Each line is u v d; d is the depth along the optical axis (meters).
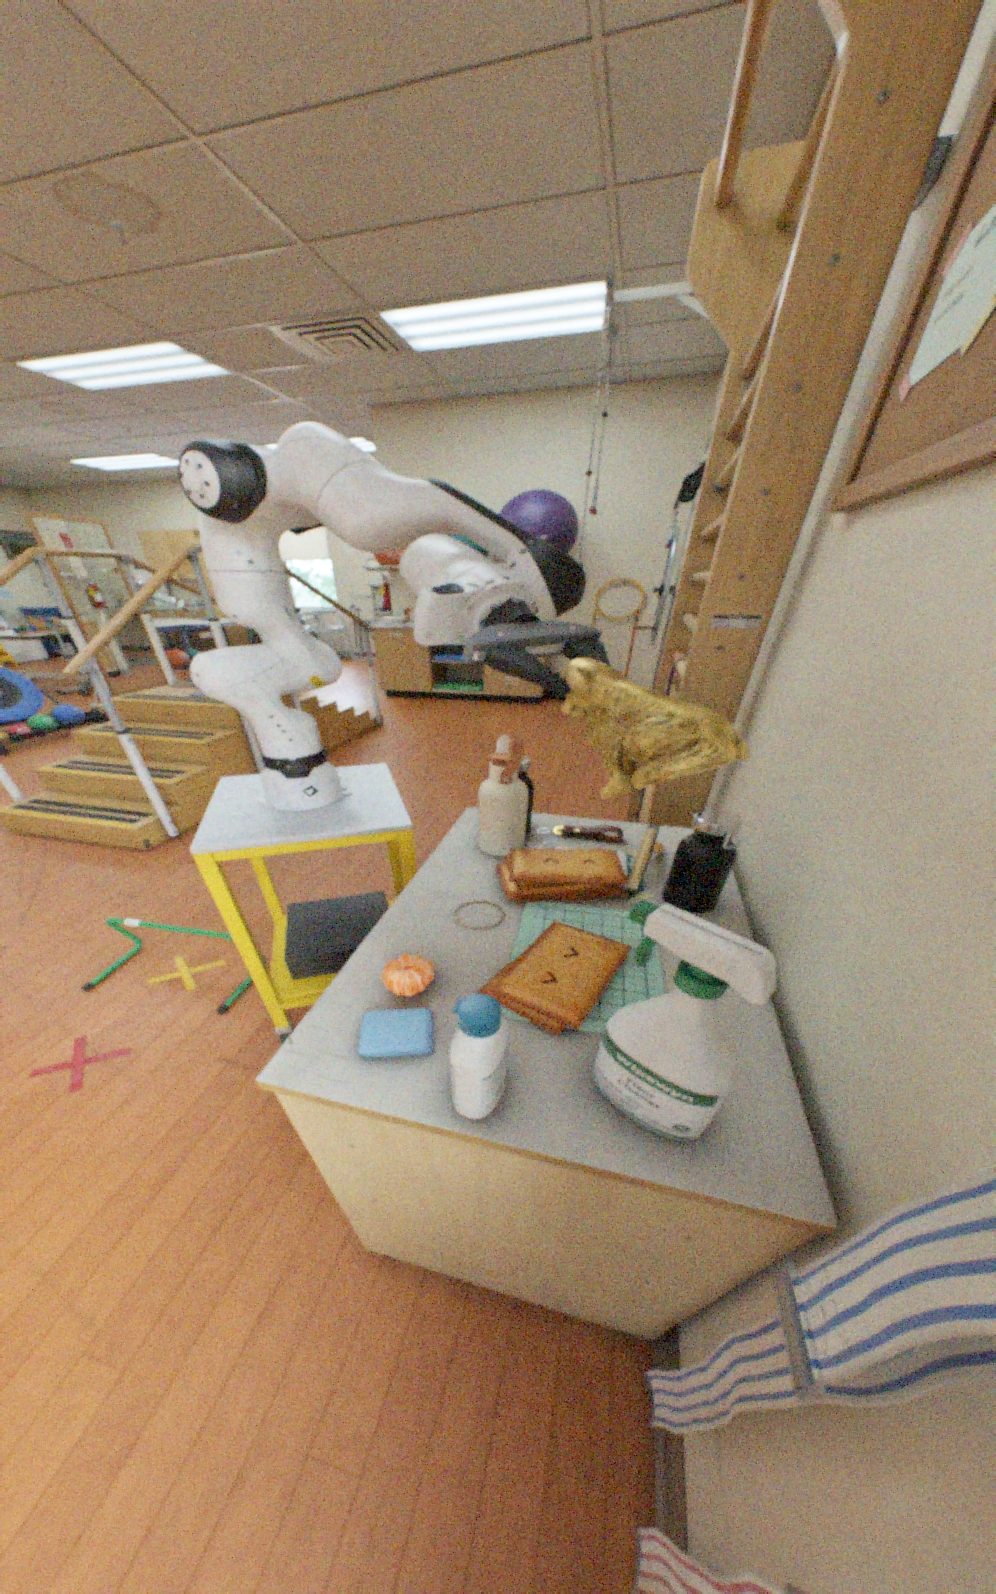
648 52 1.346
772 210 1.103
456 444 4.055
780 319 0.657
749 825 0.847
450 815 2.537
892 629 0.496
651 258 2.211
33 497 7.513
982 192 0.458
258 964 1.086
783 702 0.789
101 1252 0.890
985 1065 0.295
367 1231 0.789
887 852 0.433
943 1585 0.261
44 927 1.732
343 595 7.273
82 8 1.234
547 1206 0.506
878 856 0.446
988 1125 0.285
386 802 1.047
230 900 0.960
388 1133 0.489
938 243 0.512
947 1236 0.199
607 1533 0.624
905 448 0.515
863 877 0.464
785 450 0.733
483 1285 0.825
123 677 4.440
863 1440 0.335
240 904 1.848
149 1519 0.636
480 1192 0.531
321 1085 0.474
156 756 2.549
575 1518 0.634
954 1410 0.273
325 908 1.374
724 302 1.202
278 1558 0.610
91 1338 0.788
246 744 2.688
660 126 1.566
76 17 1.253
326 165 1.704
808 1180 0.397
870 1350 0.231
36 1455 0.683
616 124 1.558
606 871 0.733
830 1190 0.424
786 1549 0.393
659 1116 0.410
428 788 2.869
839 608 0.637
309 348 3.006
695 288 1.201
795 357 0.675
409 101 1.479
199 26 1.276
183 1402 0.726
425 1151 0.494
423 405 3.953
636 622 4.321
